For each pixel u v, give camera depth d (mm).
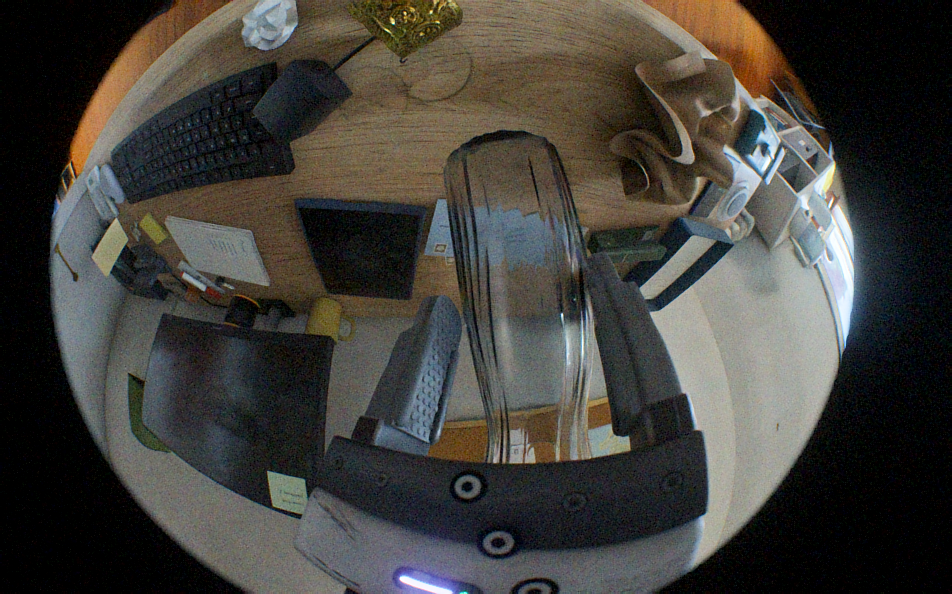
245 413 226
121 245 213
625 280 473
